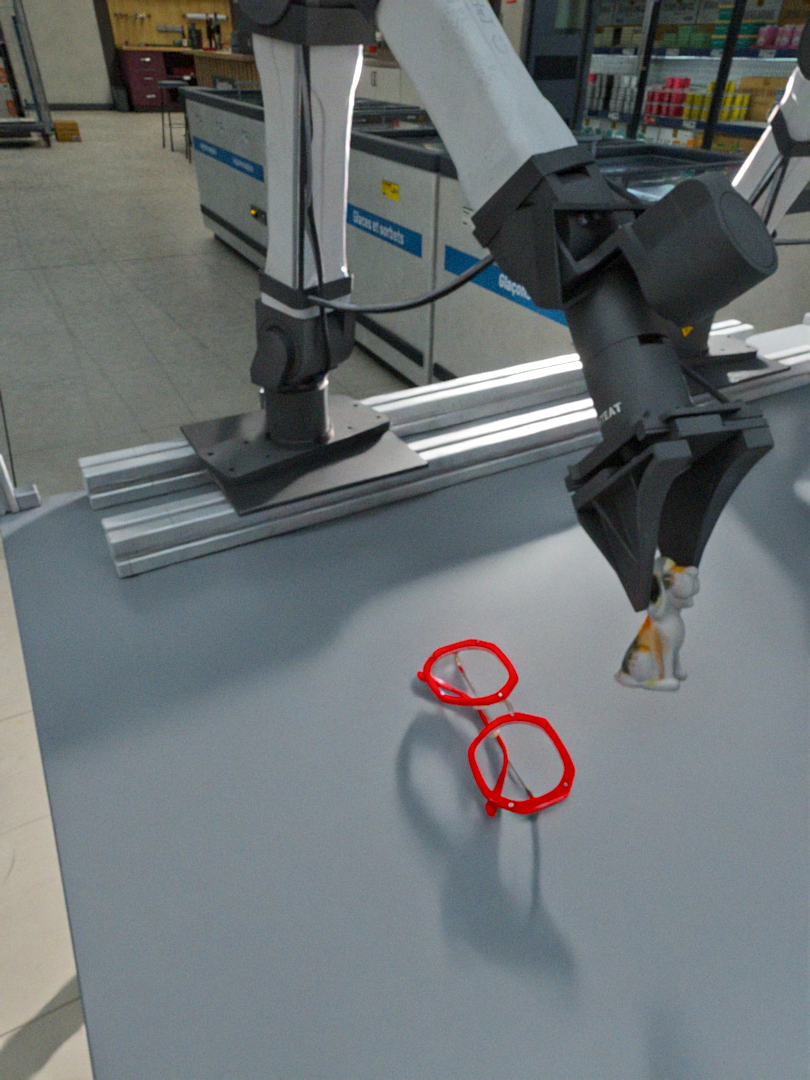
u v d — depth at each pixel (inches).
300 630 22.47
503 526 27.52
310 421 27.31
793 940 14.98
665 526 18.69
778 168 28.12
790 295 73.38
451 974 14.29
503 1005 13.86
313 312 24.10
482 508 28.57
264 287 24.16
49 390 108.50
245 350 124.08
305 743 18.86
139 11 471.36
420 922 15.10
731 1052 13.33
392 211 98.44
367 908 15.32
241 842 16.53
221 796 17.52
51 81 469.38
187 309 142.15
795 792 17.90
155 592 23.93
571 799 17.59
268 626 22.61
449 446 29.52
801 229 69.10
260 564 25.29
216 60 319.58
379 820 17.03
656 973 14.39
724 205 15.41
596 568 25.38
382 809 17.27
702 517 17.28
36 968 41.56
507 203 17.41
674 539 18.38
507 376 36.16
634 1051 13.30
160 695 20.18
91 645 21.80
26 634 22.18
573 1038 13.44
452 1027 13.54
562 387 37.22
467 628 22.66
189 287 154.63
